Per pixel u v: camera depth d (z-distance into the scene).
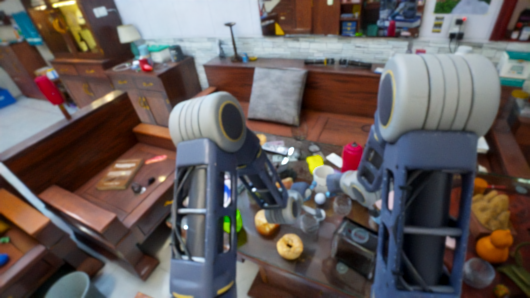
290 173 1.140
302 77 1.728
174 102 2.325
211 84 2.243
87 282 1.178
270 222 0.618
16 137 3.059
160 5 2.205
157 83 2.179
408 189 0.245
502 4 1.259
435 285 0.259
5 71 4.073
